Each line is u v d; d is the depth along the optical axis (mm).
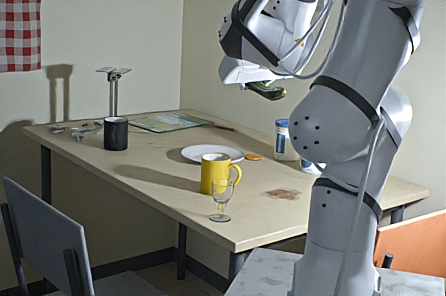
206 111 2756
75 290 1398
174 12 2777
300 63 1288
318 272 1031
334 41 1051
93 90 2621
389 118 997
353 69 939
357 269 1028
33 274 2640
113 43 2629
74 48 2527
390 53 932
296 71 1252
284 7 1303
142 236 2944
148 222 2947
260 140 2364
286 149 2103
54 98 2523
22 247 1653
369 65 934
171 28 2786
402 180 1992
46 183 2386
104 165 1970
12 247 1642
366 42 930
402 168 2012
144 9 2682
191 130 2449
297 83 2322
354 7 938
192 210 1649
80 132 2329
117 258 2885
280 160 2118
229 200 1736
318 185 1048
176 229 3039
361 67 936
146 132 2363
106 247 2835
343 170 1053
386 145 1021
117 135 2108
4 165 2457
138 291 1834
